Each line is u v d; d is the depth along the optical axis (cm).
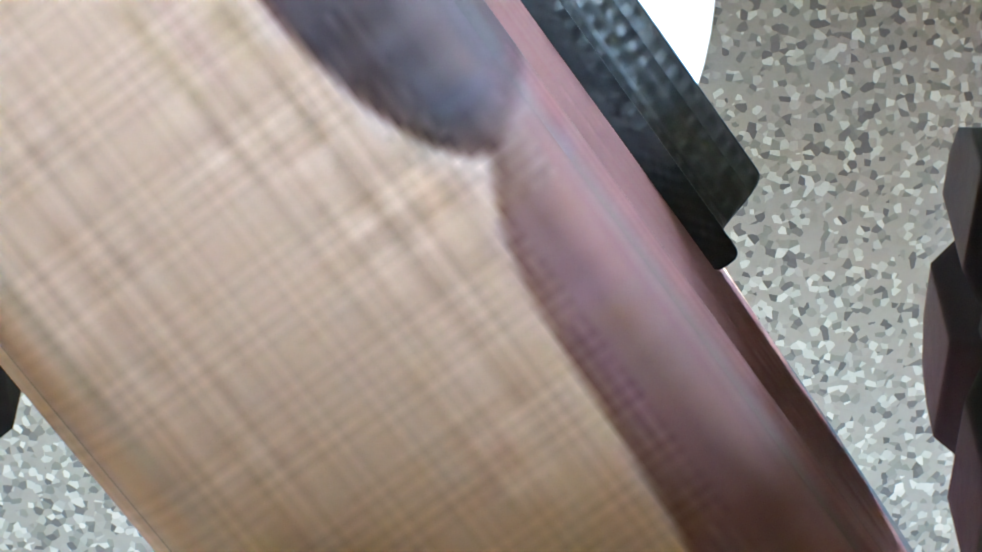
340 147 8.5
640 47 11.2
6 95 8.4
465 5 8.6
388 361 8.8
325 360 8.8
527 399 8.9
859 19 30.5
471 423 8.9
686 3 23.0
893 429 33.0
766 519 9.1
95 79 8.4
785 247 31.8
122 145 8.5
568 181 8.7
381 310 8.7
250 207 8.6
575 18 11.0
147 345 8.7
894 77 30.9
